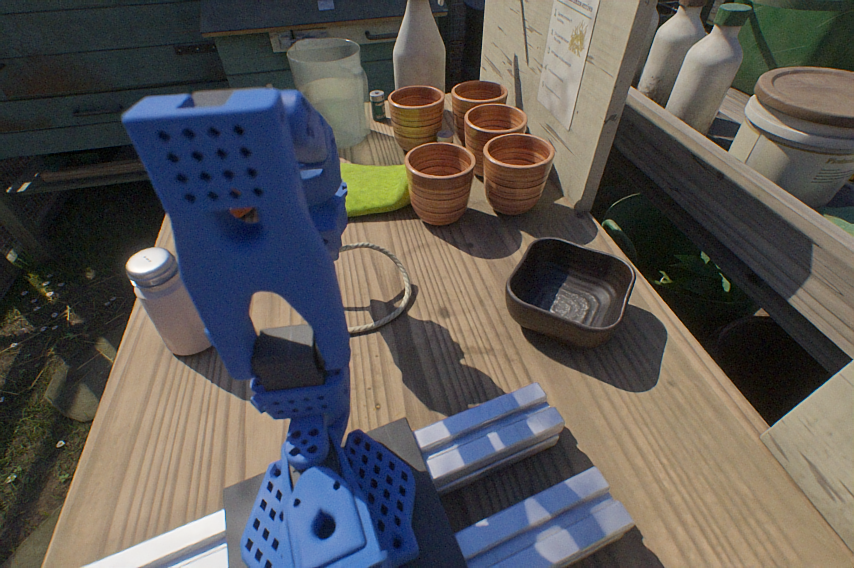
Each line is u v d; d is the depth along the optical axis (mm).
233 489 296
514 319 425
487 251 531
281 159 155
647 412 376
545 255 475
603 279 457
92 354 1479
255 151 151
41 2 1248
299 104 174
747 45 796
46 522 1110
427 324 453
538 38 606
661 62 705
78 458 1234
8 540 1090
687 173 594
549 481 338
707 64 609
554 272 479
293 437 248
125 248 1910
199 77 1461
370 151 716
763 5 752
